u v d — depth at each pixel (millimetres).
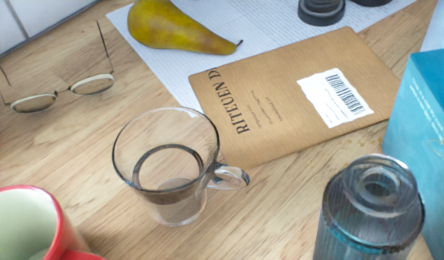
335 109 472
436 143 330
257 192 421
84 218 418
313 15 557
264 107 482
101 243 401
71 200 432
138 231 405
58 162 462
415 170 372
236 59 539
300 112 474
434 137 331
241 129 466
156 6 516
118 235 404
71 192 438
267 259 379
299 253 380
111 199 429
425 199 363
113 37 584
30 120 502
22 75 551
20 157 470
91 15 618
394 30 549
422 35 539
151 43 532
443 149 321
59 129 491
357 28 556
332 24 562
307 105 479
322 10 552
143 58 553
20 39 579
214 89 505
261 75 513
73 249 321
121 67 546
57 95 495
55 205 316
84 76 541
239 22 583
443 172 327
